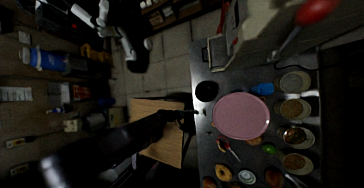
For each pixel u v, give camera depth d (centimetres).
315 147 39.4
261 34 21.9
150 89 180.9
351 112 29.2
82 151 15.5
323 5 11.5
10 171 103.7
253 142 47.9
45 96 135.7
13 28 114.2
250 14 23.3
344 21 19.2
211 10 132.9
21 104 116.3
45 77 137.0
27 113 120.0
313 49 37.5
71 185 12.7
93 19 80.1
